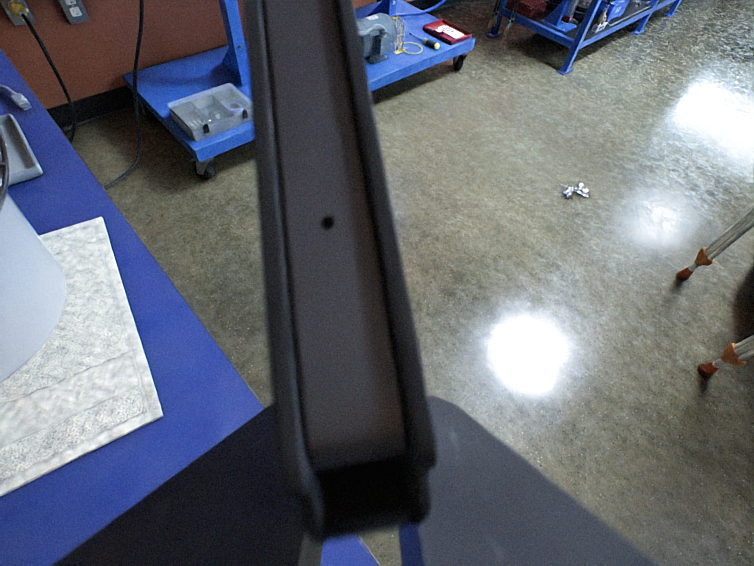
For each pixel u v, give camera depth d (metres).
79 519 0.332
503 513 0.064
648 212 1.743
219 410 0.391
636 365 1.301
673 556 0.997
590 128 2.092
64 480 0.347
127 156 1.687
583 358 1.301
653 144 2.052
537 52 2.555
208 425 0.383
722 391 1.271
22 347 0.383
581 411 1.196
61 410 0.376
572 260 1.545
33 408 0.375
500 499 0.068
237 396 0.401
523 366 1.267
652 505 1.061
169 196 1.572
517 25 2.772
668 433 1.178
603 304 1.434
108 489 0.346
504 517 0.064
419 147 1.882
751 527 1.050
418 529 0.060
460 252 1.523
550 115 2.135
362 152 0.054
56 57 1.581
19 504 0.335
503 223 1.632
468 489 0.070
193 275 1.367
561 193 1.770
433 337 1.302
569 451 1.126
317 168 0.052
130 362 0.408
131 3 1.633
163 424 0.380
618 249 1.599
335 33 0.060
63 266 0.468
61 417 0.373
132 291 0.461
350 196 0.051
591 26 2.442
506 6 2.505
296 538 0.058
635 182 1.858
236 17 1.520
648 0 2.773
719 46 2.837
